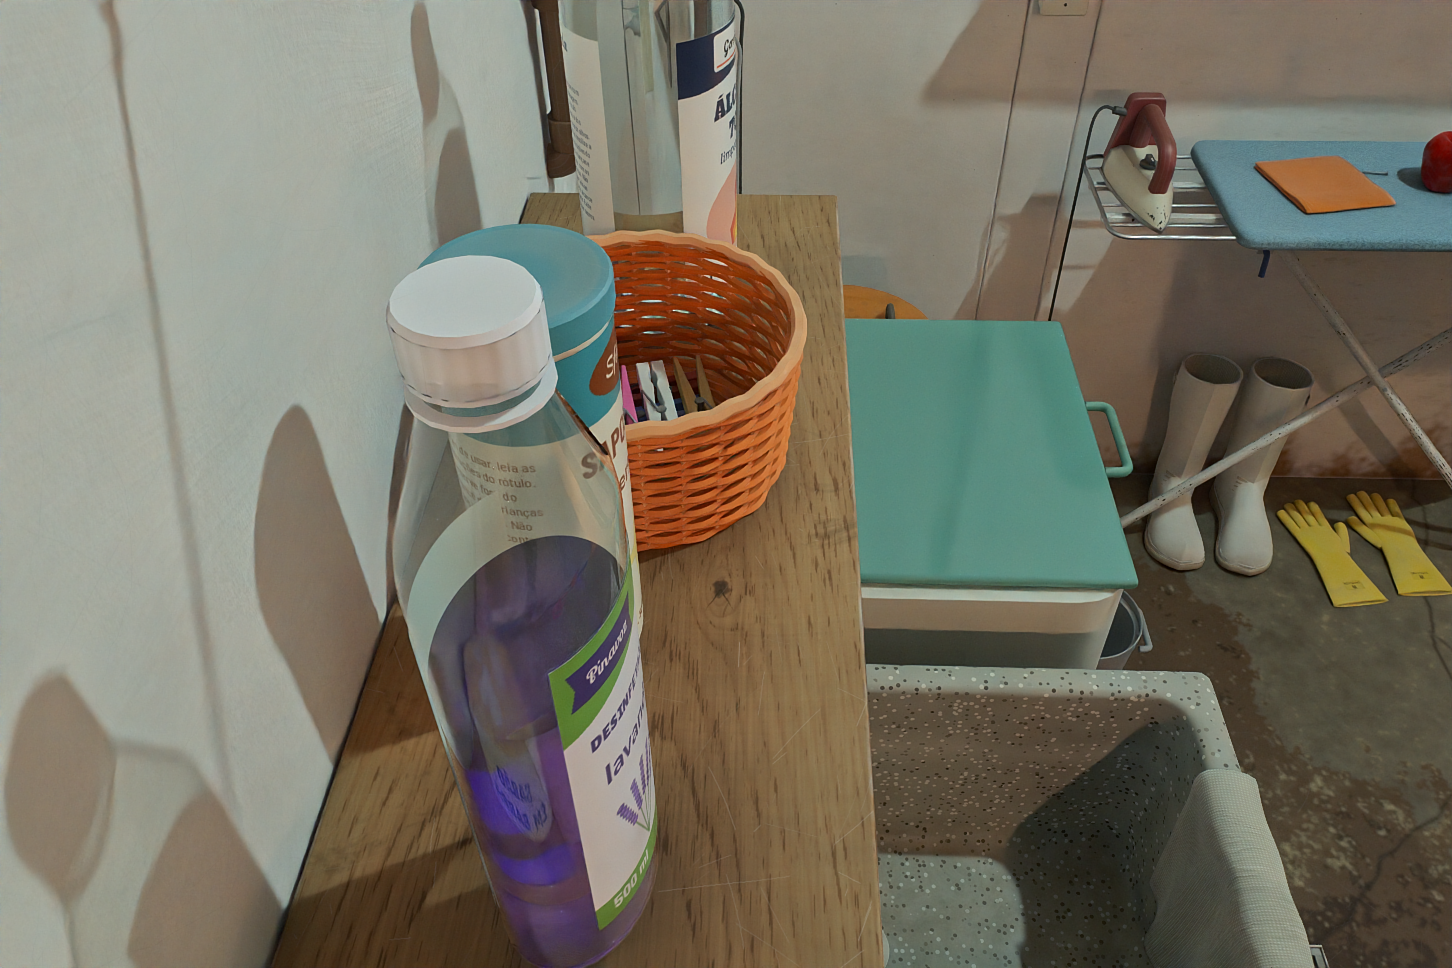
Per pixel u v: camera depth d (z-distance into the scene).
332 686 0.416
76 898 0.263
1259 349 2.347
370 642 0.455
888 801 1.238
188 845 0.314
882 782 1.213
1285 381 2.338
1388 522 2.448
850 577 0.480
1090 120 2.020
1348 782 2.009
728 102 0.529
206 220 0.318
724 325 0.557
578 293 0.339
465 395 0.217
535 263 0.352
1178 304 2.279
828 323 0.616
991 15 1.901
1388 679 2.171
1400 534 2.418
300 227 0.381
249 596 0.348
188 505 0.311
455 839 0.394
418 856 0.389
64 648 0.257
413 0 0.494
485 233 0.363
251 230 0.345
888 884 1.245
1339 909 1.839
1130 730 1.128
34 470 0.245
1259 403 2.268
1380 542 2.412
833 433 0.549
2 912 0.238
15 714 0.241
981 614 1.193
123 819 0.282
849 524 0.504
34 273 0.244
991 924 1.211
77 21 0.257
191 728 0.315
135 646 0.286
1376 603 2.308
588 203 0.558
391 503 0.477
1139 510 2.364
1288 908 0.924
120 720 0.280
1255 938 0.912
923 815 1.257
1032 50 1.938
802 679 0.442
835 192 2.139
